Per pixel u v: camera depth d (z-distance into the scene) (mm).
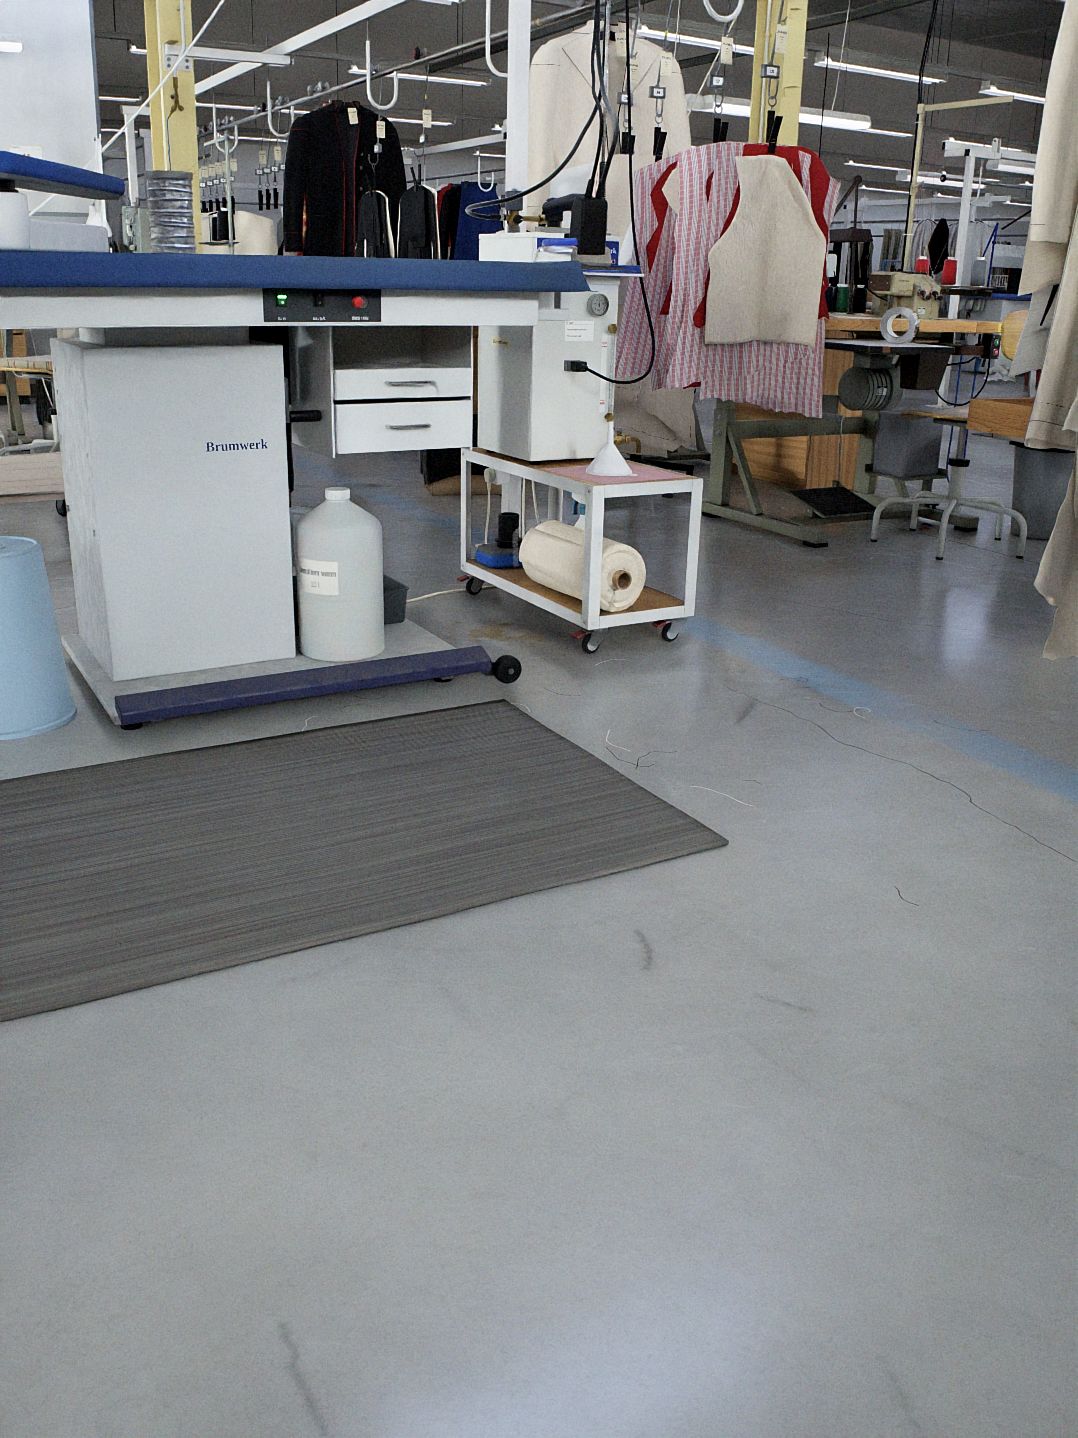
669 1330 1066
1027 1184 1250
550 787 2191
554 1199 1220
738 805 2158
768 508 5003
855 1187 1244
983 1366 1031
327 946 1672
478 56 11281
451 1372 1018
